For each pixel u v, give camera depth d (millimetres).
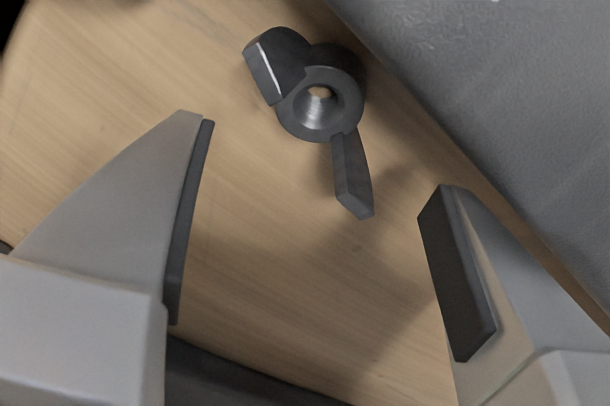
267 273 118
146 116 76
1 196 71
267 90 60
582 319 66
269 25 72
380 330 148
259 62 58
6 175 68
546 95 53
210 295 119
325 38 77
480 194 115
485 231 71
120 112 73
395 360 163
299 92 75
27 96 59
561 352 53
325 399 170
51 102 63
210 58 73
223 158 90
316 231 112
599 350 60
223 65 75
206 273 113
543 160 60
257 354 145
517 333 58
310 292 128
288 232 110
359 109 80
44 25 51
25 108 60
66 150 73
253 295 123
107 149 77
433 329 153
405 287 135
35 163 70
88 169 78
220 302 122
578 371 53
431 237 74
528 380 53
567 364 52
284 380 160
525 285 65
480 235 69
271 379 154
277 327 136
